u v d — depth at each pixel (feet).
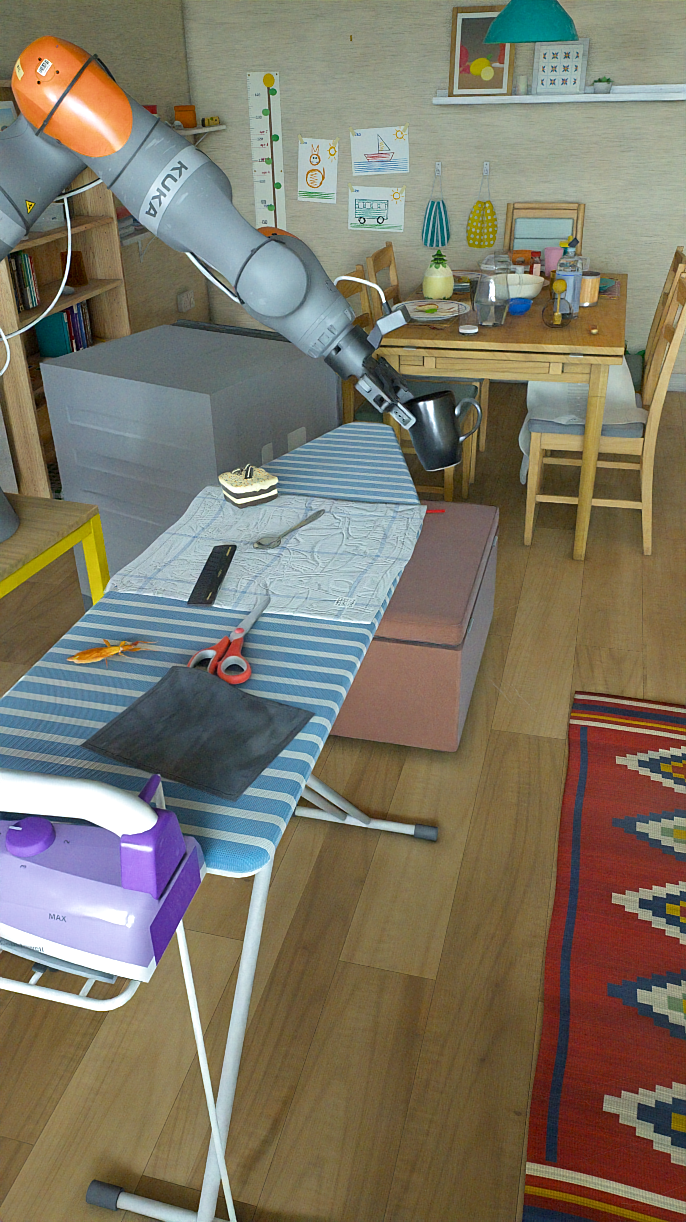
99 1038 5.619
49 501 5.699
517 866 6.739
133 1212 4.756
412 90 15.105
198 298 17.244
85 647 3.822
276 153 16.109
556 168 15.109
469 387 11.682
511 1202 4.752
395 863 6.794
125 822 2.362
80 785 2.395
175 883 2.504
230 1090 4.722
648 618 9.682
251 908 4.888
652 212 15.056
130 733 3.308
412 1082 5.326
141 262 15.013
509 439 14.393
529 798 7.358
